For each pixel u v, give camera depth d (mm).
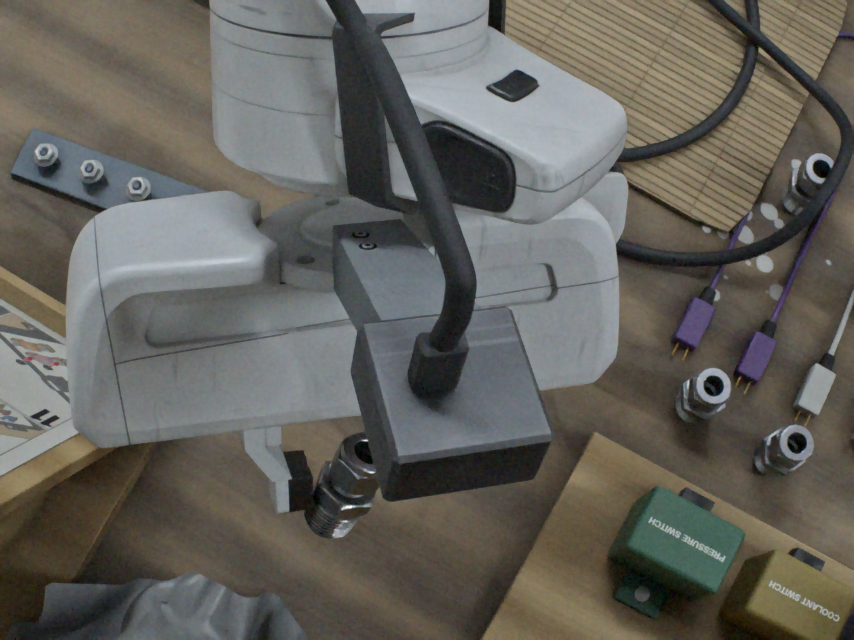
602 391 638
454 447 297
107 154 670
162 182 660
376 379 306
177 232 393
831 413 637
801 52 691
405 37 342
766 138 675
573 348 447
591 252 428
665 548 550
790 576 547
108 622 588
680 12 696
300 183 377
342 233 377
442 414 302
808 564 574
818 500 624
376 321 317
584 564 601
